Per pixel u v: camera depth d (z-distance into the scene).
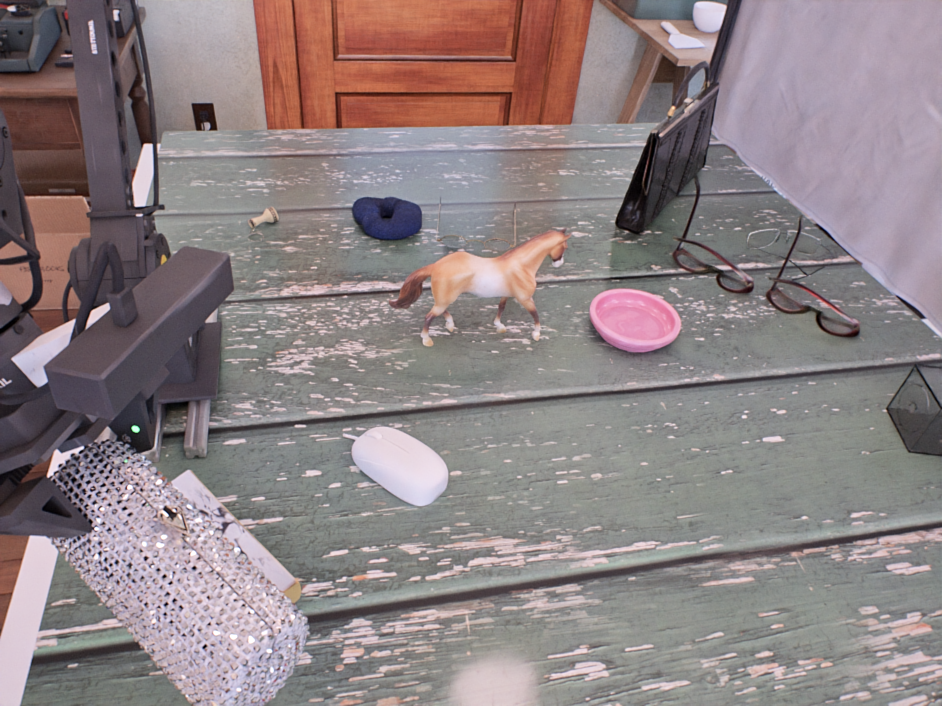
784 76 1.306
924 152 1.033
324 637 0.615
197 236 1.089
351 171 1.289
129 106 2.281
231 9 2.149
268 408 0.820
